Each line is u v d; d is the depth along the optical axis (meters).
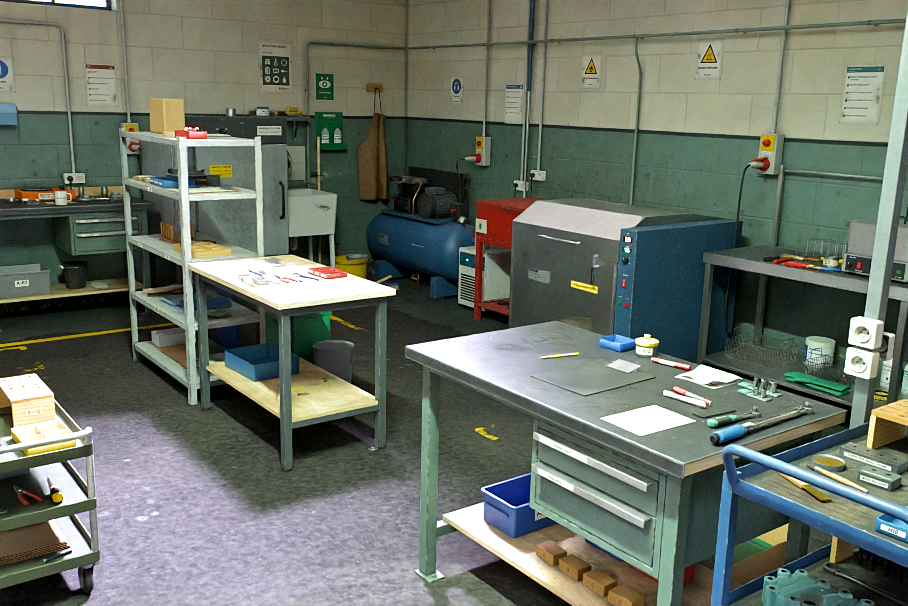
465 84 7.757
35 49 6.552
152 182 5.113
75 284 6.735
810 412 2.472
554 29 6.804
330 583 3.148
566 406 2.485
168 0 7.036
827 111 5.118
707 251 5.265
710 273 5.165
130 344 6.034
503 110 7.390
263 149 6.875
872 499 1.742
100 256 7.111
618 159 6.431
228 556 3.314
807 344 5.170
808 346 5.160
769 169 5.373
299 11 7.696
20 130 6.597
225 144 4.710
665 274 5.079
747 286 5.679
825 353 5.112
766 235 5.526
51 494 2.971
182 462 4.140
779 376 4.960
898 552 1.774
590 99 6.585
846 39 4.983
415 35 8.272
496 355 2.963
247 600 3.032
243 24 7.428
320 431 4.561
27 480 3.123
